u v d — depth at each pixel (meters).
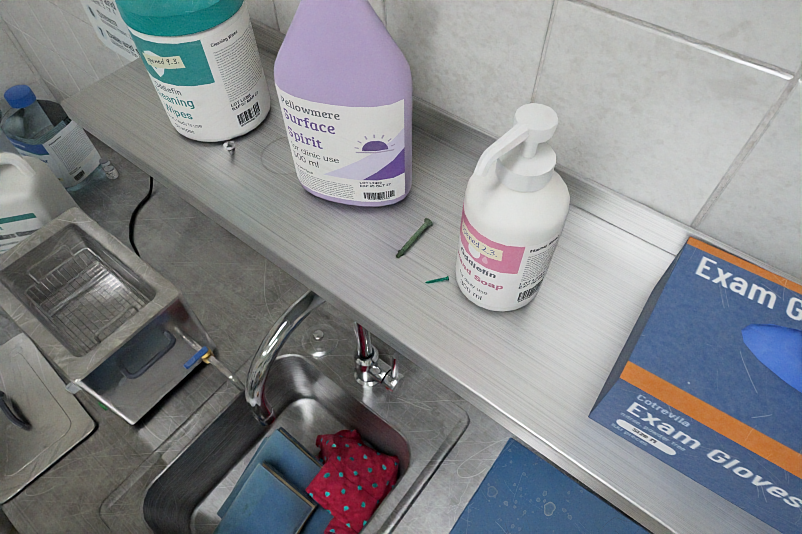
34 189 0.953
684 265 0.338
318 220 0.451
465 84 0.451
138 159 0.502
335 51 0.342
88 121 0.532
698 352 0.303
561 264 0.419
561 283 0.409
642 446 0.333
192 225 1.156
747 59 0.307
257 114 0.510
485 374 0.367
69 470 0.861
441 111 0.484
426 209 0.455
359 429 1.028
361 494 0.897
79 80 1.131
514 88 0.421
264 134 0.515
